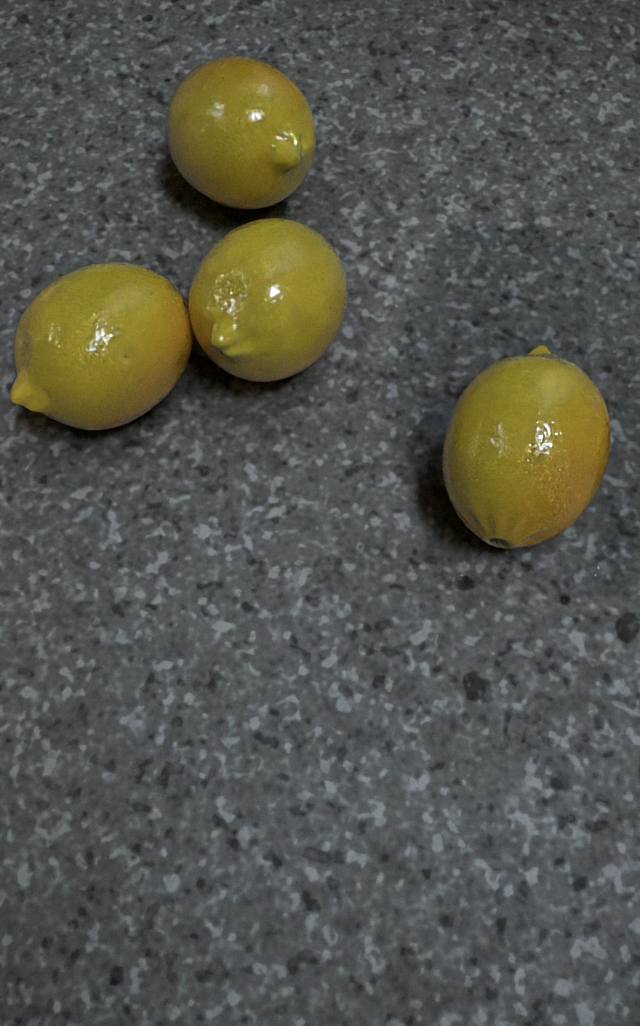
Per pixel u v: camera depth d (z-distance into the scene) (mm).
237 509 346
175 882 295
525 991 284
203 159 356
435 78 433
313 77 433
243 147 348
